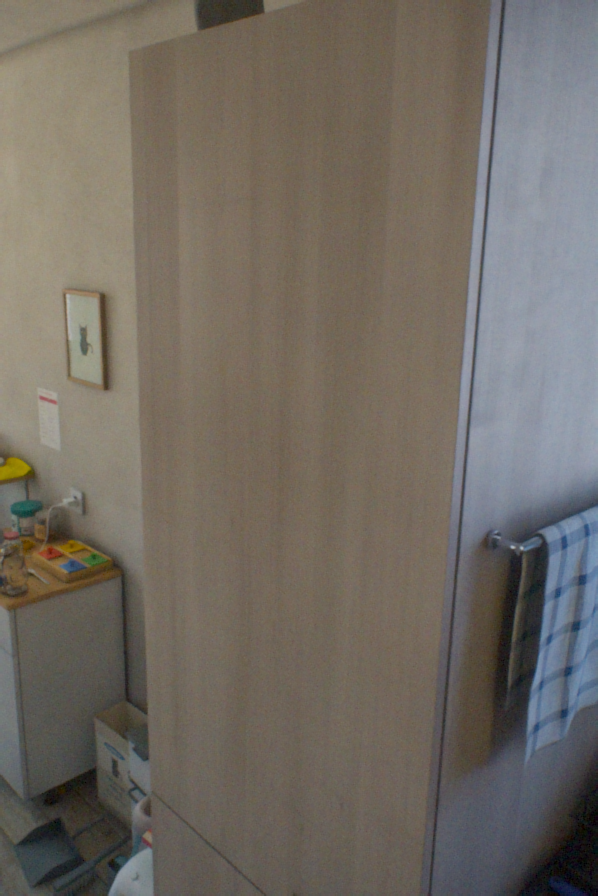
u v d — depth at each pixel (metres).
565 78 0.793
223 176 0.985
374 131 0.802
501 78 0.719
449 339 0.776
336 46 0.820
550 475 0.947
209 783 1.249
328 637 0.982
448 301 0.770
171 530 1.209
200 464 1.124
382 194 0.807
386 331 0.833
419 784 0.907
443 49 0.728
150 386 1.186
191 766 1.282
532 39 0.740
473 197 0.731
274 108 0.900
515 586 0.943
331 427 0.917
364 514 0.901
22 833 2.463
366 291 0.844
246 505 1.060
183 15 1.894
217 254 1.018
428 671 0.869
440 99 0.739
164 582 1.249
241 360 1.018
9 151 2.672
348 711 0.977
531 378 0.868
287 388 0.962
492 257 0.767
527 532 0.936
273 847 1.147
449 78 0.729
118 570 2.545
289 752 1.081
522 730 1.041
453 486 0.804
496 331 0.799
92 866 2.271
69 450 2.709
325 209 0.868
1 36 2.369
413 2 0.744
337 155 0.843
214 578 1.145
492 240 0.761
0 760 2.572
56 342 2.649
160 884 1.434
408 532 0.857
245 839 1.199
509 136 0.746
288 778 1.092
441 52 0.731
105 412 2.484
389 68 0.776
